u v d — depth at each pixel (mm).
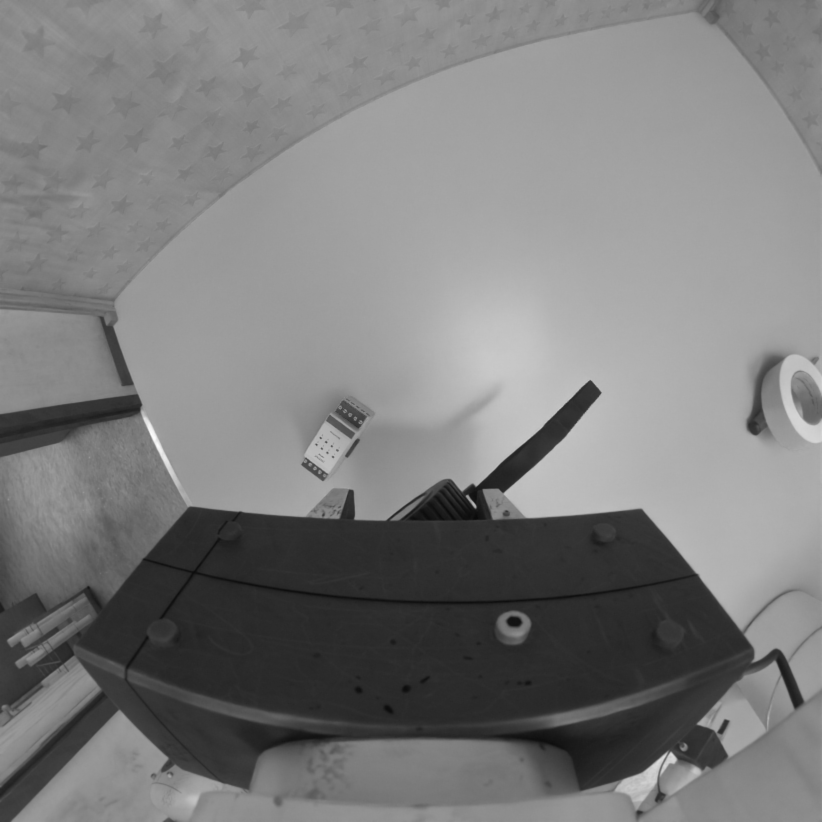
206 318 474
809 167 311
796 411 314
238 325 469
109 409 1224
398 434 460
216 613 59
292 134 408
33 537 1749
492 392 441
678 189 373
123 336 496
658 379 413
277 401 474
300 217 443
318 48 274
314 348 460
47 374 957
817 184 313
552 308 421
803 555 396
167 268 474
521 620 57
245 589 67
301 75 306
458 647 55
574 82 369
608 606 60
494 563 76
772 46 241
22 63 107
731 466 408
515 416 441
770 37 233
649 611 56
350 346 455
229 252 459
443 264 431
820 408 307
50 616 1482
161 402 498
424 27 292
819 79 213
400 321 445
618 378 420
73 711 893
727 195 358
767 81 291
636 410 421
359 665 52
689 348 401
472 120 400
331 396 465
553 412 435
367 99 403
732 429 403
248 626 57
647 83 349
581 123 380
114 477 1522
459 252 427
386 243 435
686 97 340
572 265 411
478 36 332
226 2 166
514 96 387
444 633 58
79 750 435
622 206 391
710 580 429
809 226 332
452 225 423
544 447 165
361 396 460
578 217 402
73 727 475
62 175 224
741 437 401
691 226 378
